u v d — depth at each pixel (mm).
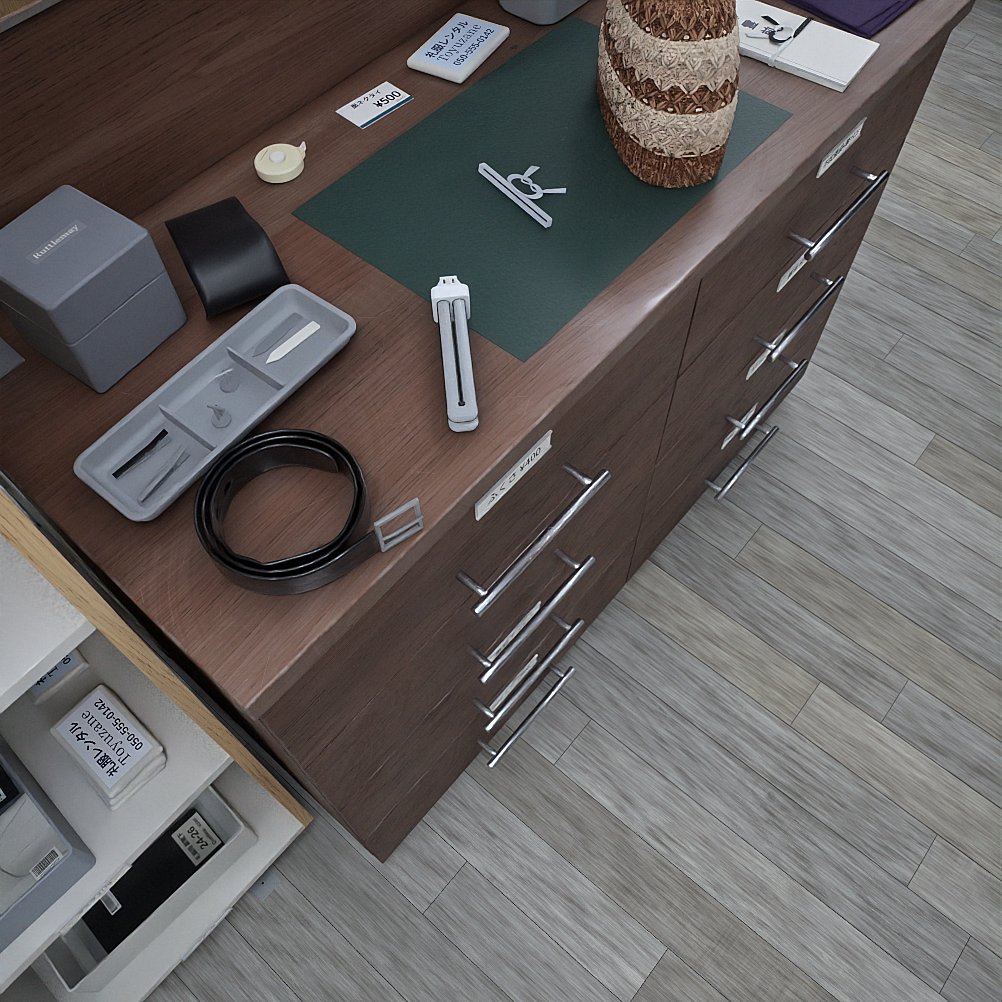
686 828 1410
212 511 678
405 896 1366
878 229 2118
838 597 1615
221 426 752
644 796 1438
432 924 1344
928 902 1341
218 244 806
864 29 1047
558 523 873
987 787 1429
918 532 1681
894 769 1449
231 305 811
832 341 1935
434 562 786
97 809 980
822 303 1278
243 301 815
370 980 1305
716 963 1306
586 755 1476
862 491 1732
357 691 820
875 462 1767
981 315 1968
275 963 1319
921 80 1176
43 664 658
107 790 955
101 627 681
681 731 1493
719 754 1471
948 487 1732
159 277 766
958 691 1516
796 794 1433
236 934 1341
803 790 1436
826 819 1411
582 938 1329
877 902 1344
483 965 1313
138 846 959
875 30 1049
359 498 696
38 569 591
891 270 2045
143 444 749
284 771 1472
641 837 1405
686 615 1604
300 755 799
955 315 1969
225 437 751
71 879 922
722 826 1410
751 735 1486
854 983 1286
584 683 1541
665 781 1450
